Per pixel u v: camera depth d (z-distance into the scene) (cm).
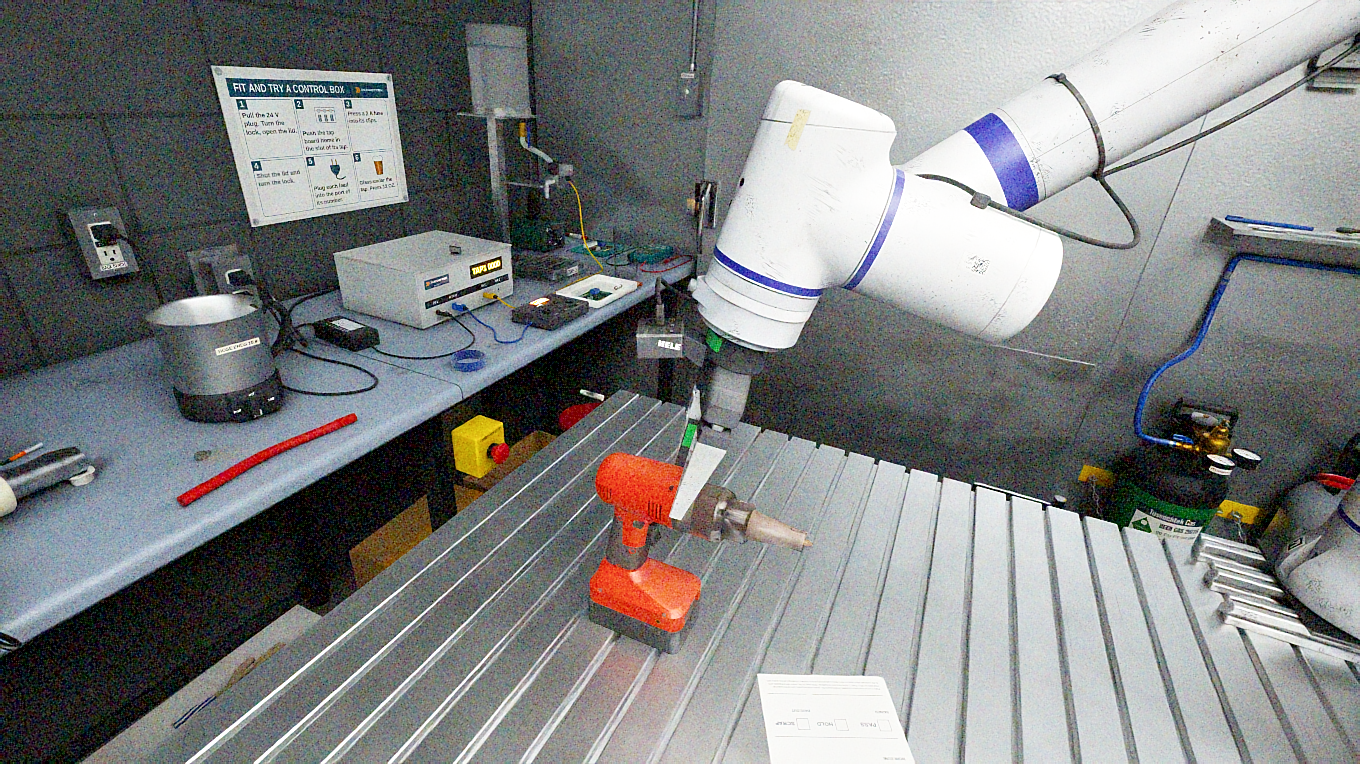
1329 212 132.1
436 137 171.5
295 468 84.8
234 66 122.3
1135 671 70.3
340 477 163.7
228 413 93.8
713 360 54.1
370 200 156.9
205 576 137.0
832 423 192.0
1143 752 61.5
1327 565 74.8
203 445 88.5
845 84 154.4
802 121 43.2
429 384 109.4
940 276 45.8
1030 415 165.7
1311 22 47.3
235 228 130.0
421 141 167.3
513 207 207.3
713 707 63.3
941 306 47.6
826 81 156.0
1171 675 70.1
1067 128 52.8
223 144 124.2
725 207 180.2
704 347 54.8
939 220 45.0
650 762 58.5
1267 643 75.2
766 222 46.4
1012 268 45.0
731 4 158.6
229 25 120.1
